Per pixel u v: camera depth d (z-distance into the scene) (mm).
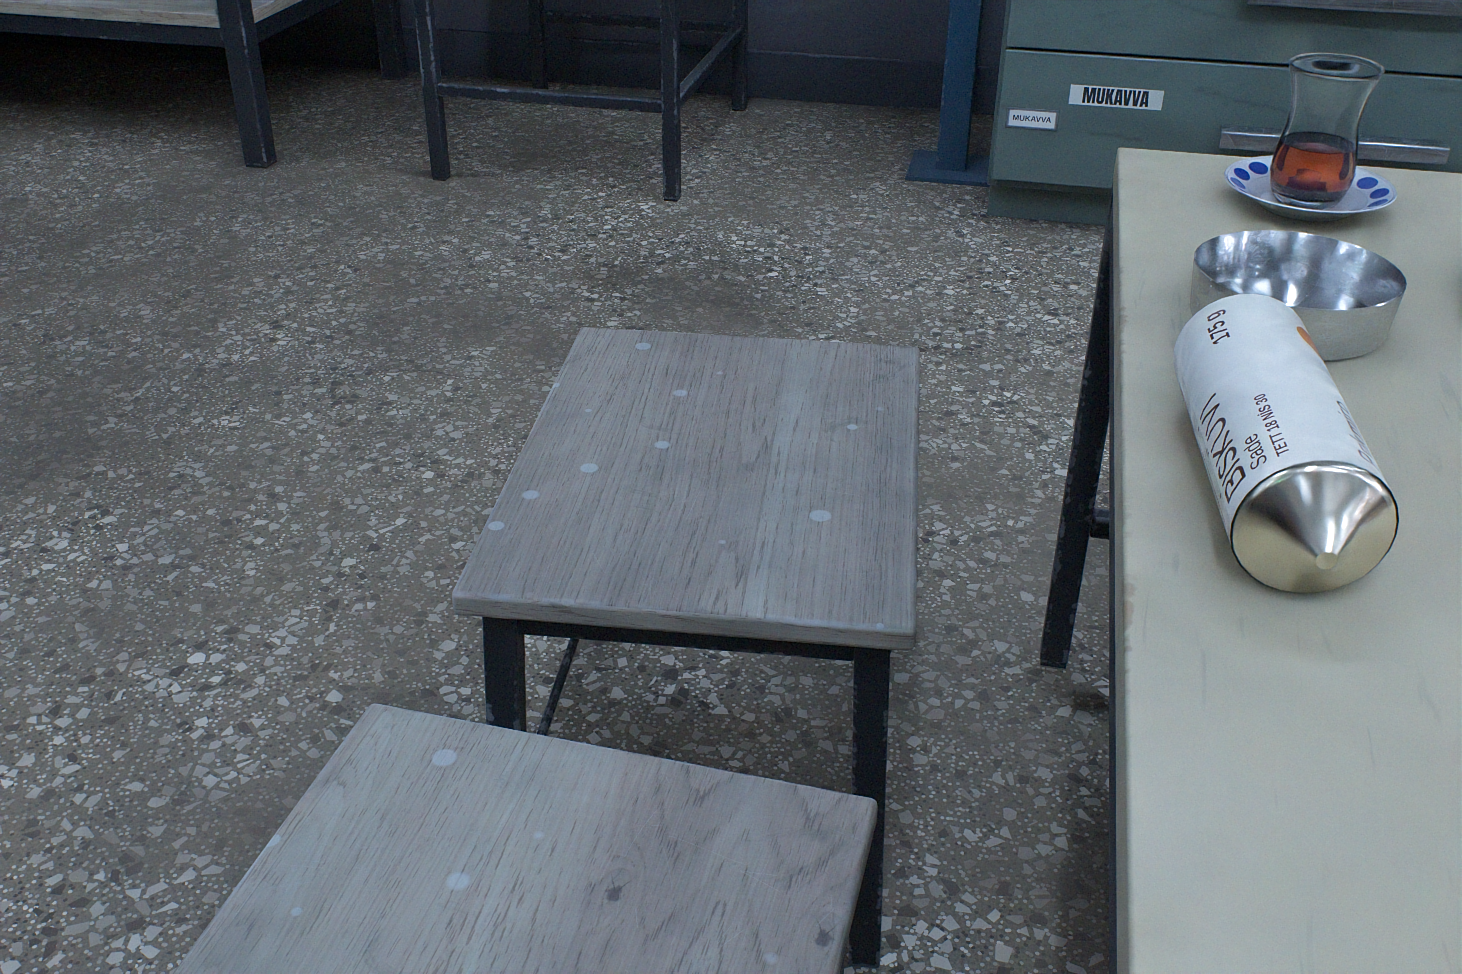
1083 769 1162
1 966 987
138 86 2791
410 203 2254
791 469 982
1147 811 467
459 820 696
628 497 950
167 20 2287
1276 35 1950
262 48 2935
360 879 663
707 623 844
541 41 2697
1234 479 569
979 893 1049
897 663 1277
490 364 1776
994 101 2654
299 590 1366
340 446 1600
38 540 1436
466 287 1977
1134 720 506
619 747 1180
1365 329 740
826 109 2692
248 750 1174
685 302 1939
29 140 2506
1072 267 2051
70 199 2259
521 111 2669
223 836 1092
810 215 2220
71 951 998
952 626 1324
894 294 1966
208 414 1662
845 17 2648
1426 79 1936
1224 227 912
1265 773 483
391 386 1724
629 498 949
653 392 1077
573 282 1994
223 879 1055
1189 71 1999
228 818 1108
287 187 2312
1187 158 1027
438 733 749
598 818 698
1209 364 640
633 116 2647
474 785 716
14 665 1266
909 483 967
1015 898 1045
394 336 1842
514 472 976
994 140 2131
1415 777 482
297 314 1898
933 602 1356
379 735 748
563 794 711
